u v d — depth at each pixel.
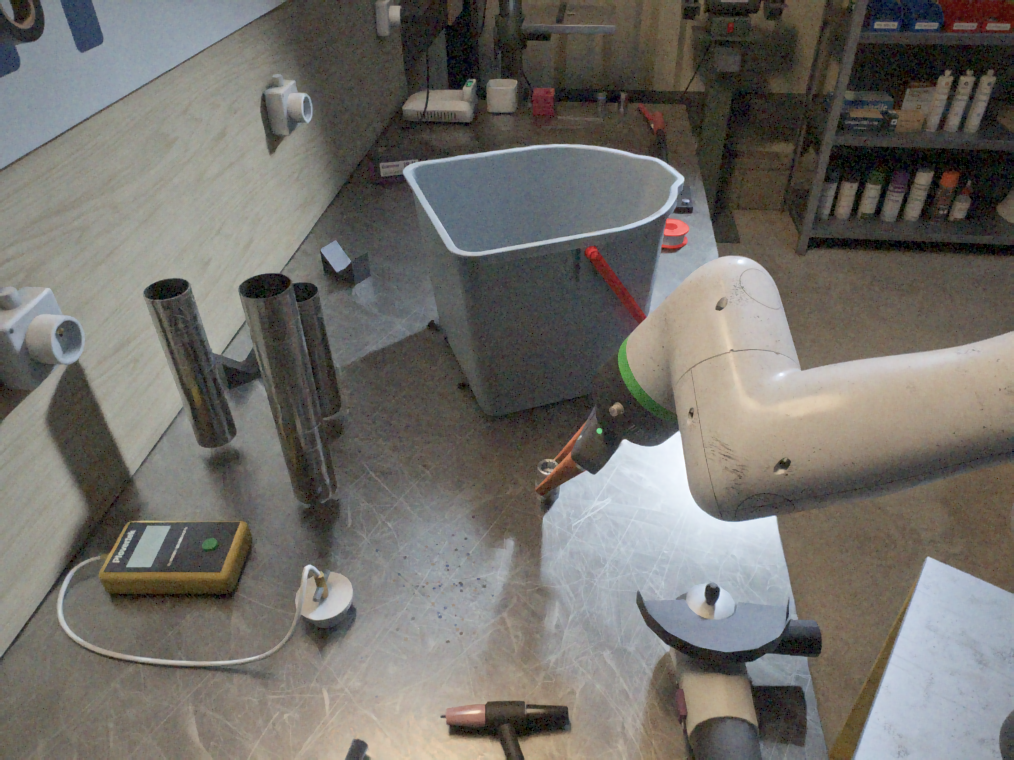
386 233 1.468
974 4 2.699
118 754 0.662
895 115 2.917
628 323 1.009
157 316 0.828
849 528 2.011
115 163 0.870
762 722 0.677
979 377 0.499
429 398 1.056
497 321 0.919
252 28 1.187
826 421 0.519
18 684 0.717
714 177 3.263
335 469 0.945
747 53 3.283
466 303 0.905
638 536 0.851
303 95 1.259
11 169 0.716
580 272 0.904
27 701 0.703
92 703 0.700
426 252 1.102
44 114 0.729
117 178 0.875
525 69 3.430
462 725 0.666
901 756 0.820
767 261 3.187
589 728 0.675
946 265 3.139
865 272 3.101
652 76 3.391
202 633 0.759
